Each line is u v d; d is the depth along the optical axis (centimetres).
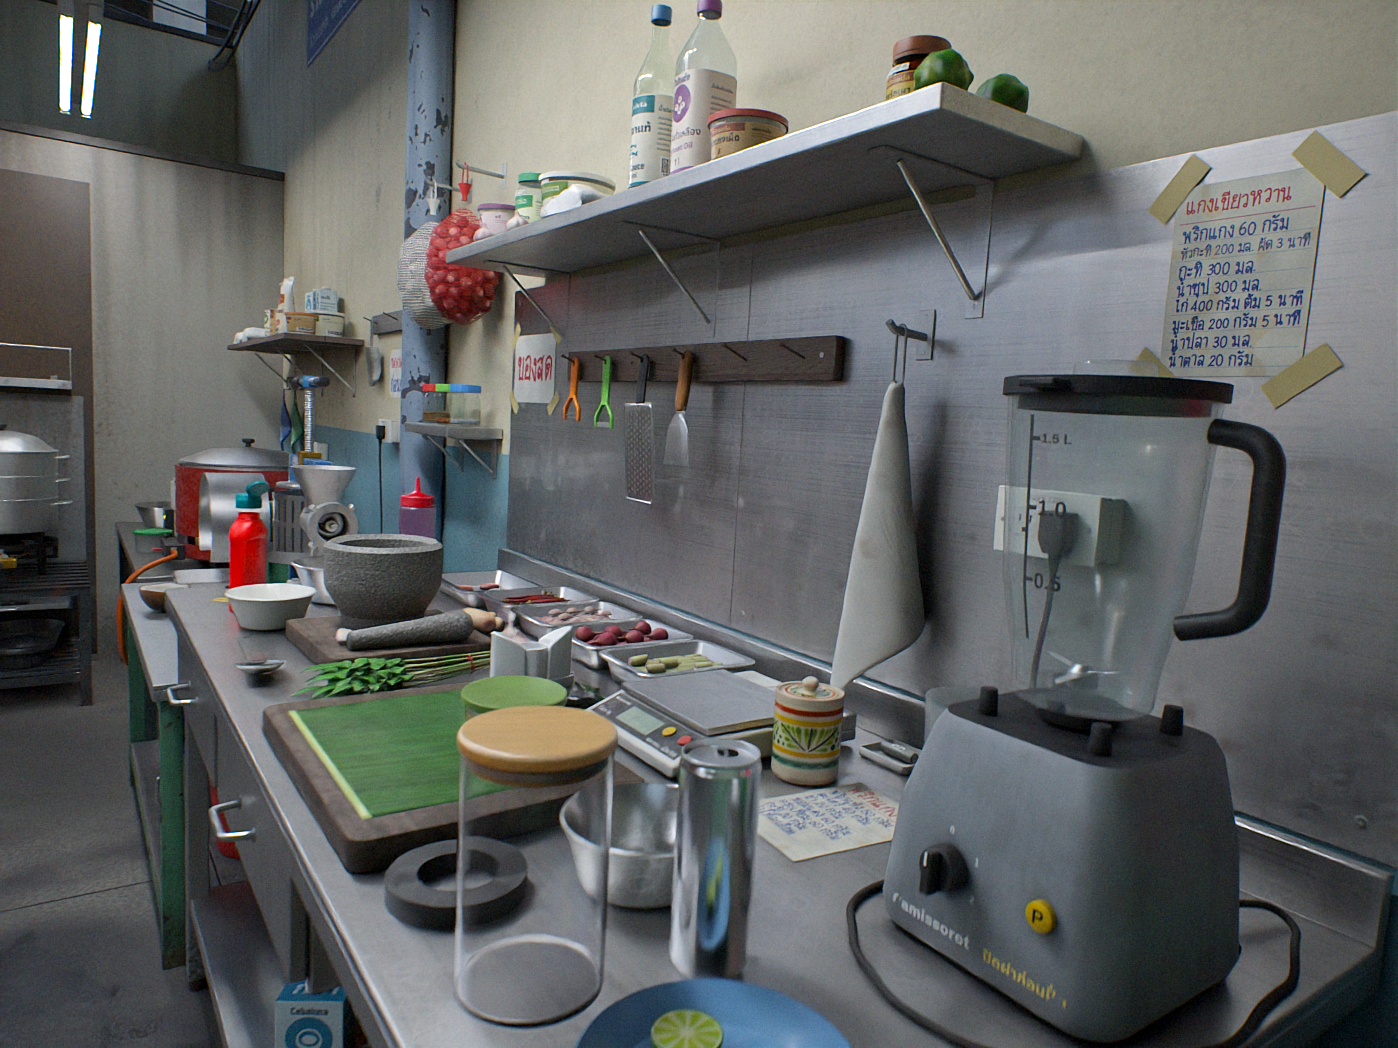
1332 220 76.1
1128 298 90.8
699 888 62.2
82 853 237.9
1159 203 87.9
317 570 168.2
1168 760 62.4
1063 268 96.6
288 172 417.8
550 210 146.8
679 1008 58.9
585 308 184.2
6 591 329.8
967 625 107.6
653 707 110.7
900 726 113.6
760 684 122.6
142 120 513.3
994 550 104.3
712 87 126.3
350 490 337.7
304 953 90.0
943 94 82.2
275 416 435.6
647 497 160.3
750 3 139.5
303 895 77.5
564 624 151.0
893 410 109.1
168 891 190.5
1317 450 77.3
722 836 61.6
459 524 245.6
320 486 184.1
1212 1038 60.5
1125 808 59.0
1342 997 69.2
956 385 108.4
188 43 521.1
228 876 204.0
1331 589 76.7
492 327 224.6
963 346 107.4
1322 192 76.6
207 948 167.1
